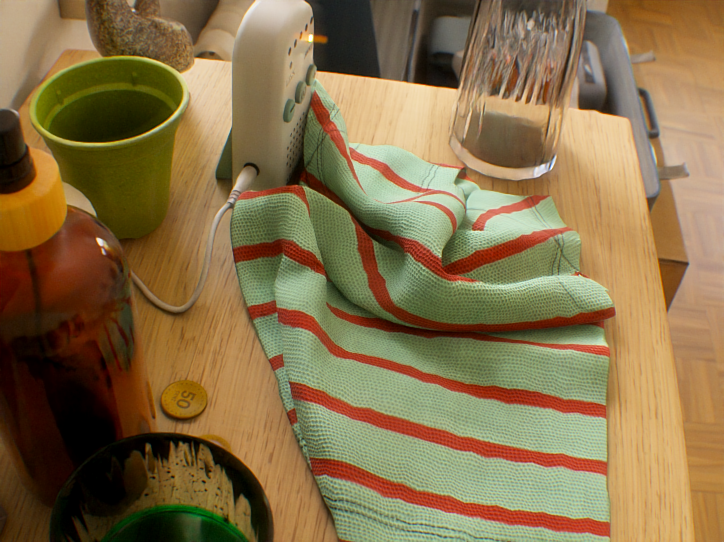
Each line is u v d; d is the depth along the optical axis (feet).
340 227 1.603
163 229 1.703
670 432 1.435
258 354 1.497
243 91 1.582
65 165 1.516
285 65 1.550
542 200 1.844
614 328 1.605
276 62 1.532
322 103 1.805
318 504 1.294
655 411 1.467
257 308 1.553
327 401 1.358
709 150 7.186
